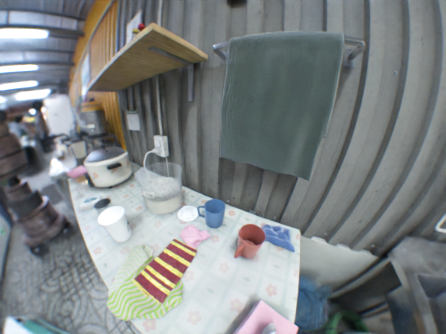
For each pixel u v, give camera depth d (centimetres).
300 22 21.9
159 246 34.9
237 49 25.2
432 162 13.4
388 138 20.6
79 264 66.7
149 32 19.9
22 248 48.8
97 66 92.5
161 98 57.6
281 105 26.3
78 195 49.9
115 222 29.5
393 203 22.8
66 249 73.0
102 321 38.5
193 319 18.1
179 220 46.3
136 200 54.2
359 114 23.4
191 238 37.7
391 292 16.6
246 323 14.9
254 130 31.9
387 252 26.9
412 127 16.0
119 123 96.0
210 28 35.1
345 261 37.3
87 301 45.4
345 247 36.7
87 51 100.9
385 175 23.1
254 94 28.3
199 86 46.4
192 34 37.2
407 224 20.1
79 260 69.7
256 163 35.4
